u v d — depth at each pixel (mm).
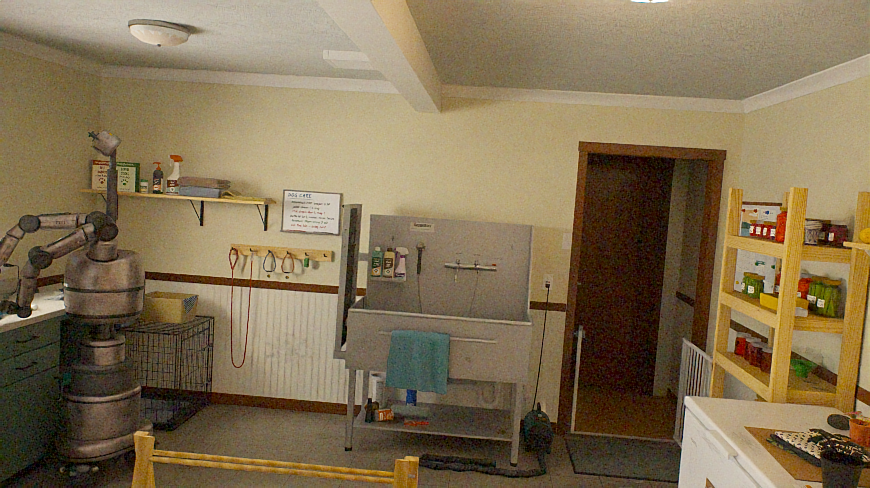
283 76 4767
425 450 4396
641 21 2733
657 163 5828
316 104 4820
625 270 6021
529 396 4860
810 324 3052
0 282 4025
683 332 5658
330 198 4850
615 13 2641
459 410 4702
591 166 5973
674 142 4660
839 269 3255
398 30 2530
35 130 4265
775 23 2637
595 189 5989
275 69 4555
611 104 4663
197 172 4919
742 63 3399
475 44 3364
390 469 4066
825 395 3070
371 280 4805
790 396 3081
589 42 3159
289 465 1691
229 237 4936
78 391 3588
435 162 4789
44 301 3937
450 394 4901
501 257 4726
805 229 3146
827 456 2093
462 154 4771
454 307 4776
